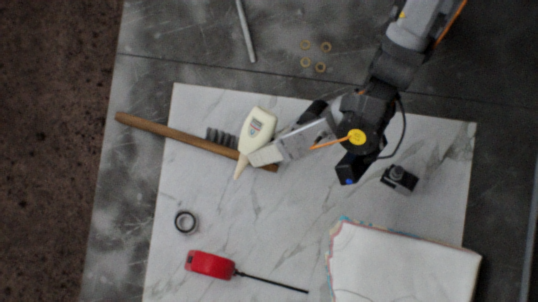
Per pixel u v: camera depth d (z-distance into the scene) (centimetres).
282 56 212.3
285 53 212.3
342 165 191.2
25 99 302.8
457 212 209.8
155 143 211.2
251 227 209.7
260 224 209.8
